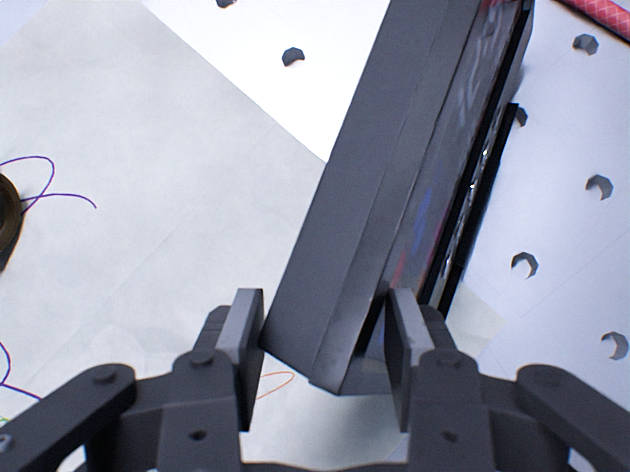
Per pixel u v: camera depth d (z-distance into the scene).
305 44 0.284
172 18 0.294
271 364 0.255
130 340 0.264
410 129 0.141
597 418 0.093
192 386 0.103
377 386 0.166
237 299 0.143
